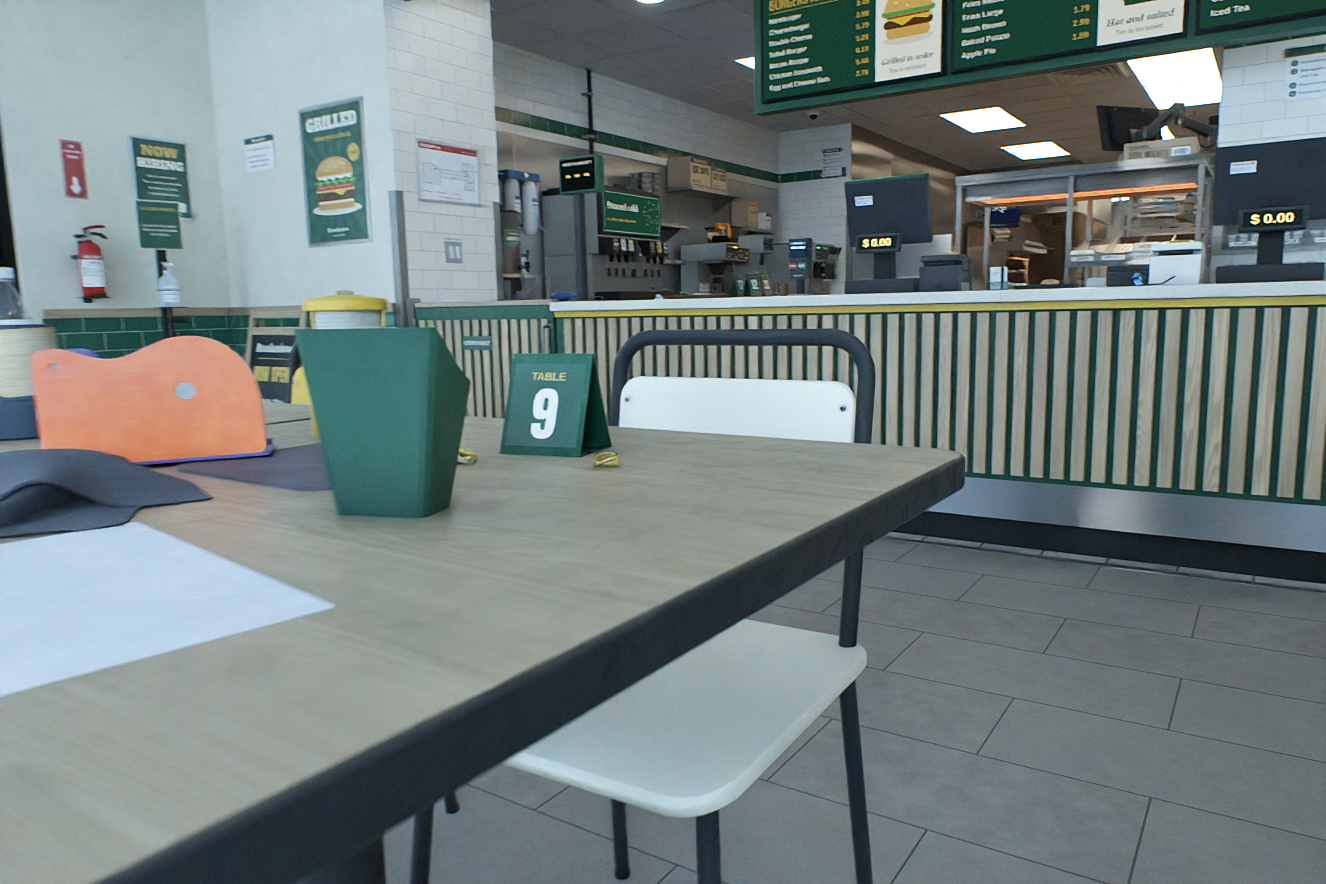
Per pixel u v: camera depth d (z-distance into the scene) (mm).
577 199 4122
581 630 357
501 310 4386
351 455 560
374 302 921
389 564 457
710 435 891
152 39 5098
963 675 2126
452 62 4902
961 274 3364
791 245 3575
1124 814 1537
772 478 663
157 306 5202
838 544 535
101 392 746
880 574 2934
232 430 778
